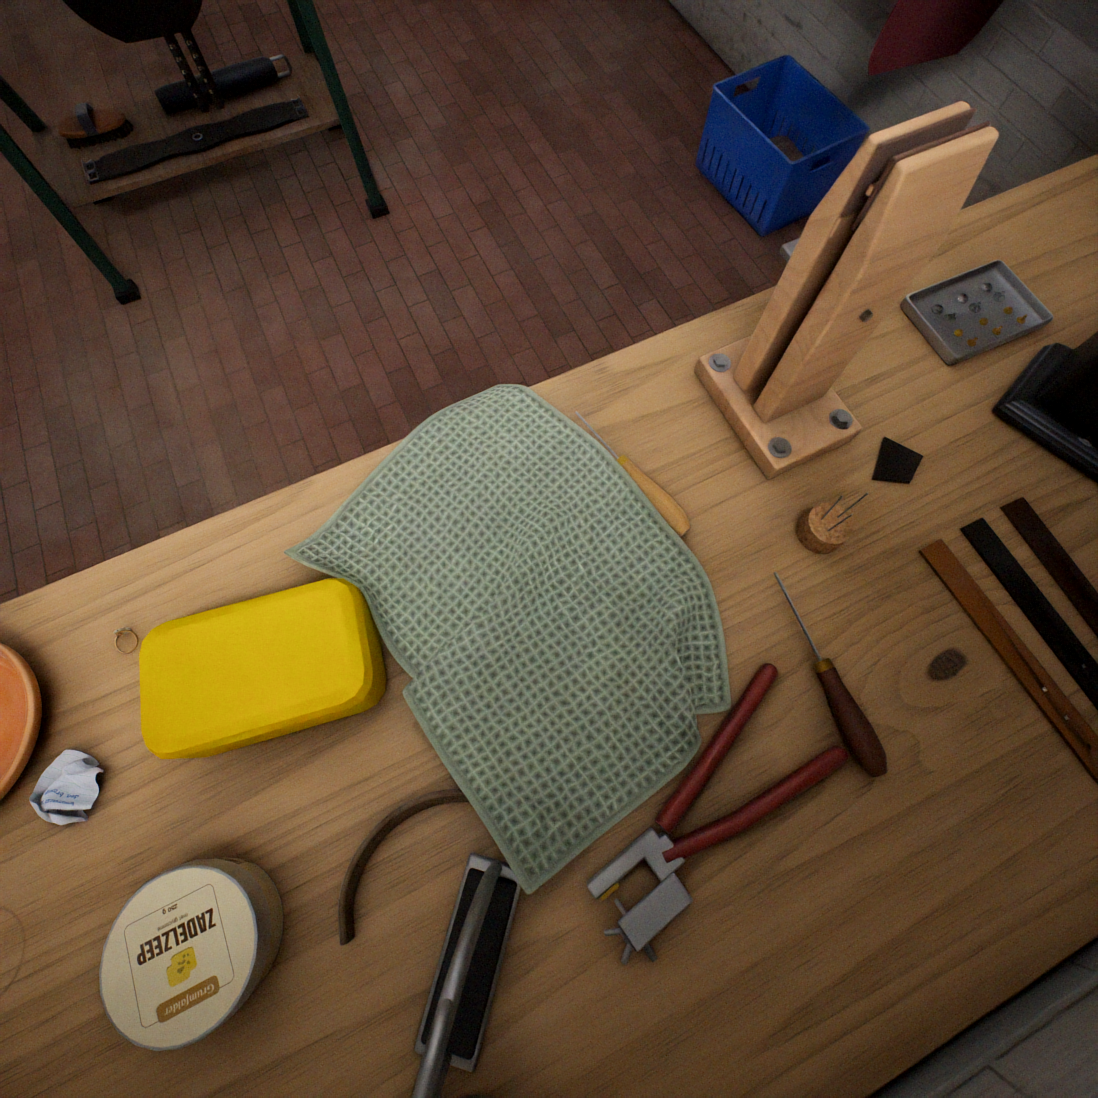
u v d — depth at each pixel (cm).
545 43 217.5
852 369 57.1
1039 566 49.9
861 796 43.4
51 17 222.5
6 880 41.3
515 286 176.0
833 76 176.5
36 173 144.3
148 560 49.9
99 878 41.4
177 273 177.6
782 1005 38.8
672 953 39.9
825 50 175.3
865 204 33.2
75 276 177.1
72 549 145.7
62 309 172.6
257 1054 37.9
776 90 185.0
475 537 50.1
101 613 48.2
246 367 165.3
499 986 39.2
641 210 187.3
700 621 47.7
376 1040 38.1
